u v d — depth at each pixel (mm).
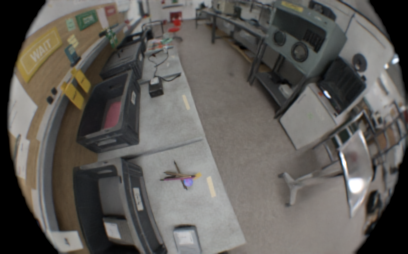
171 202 372
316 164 1184
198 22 4606
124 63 586
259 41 1358
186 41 2999
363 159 303
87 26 316
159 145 500
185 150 495
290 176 1134
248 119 1573
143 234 201
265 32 1361
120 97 631
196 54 2510
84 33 315
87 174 285
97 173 307
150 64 861
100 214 249
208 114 1593
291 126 1303
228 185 1113
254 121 1559
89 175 297
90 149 380
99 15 406
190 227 304
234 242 282
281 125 1538
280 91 1563
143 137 516
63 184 150
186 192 399
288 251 548
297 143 1237
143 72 799
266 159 1269
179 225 321
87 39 363
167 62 870
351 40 403
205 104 1685
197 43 2906
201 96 1767
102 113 541
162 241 259
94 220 196
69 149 246
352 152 354
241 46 2388
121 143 457
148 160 459
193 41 2996
